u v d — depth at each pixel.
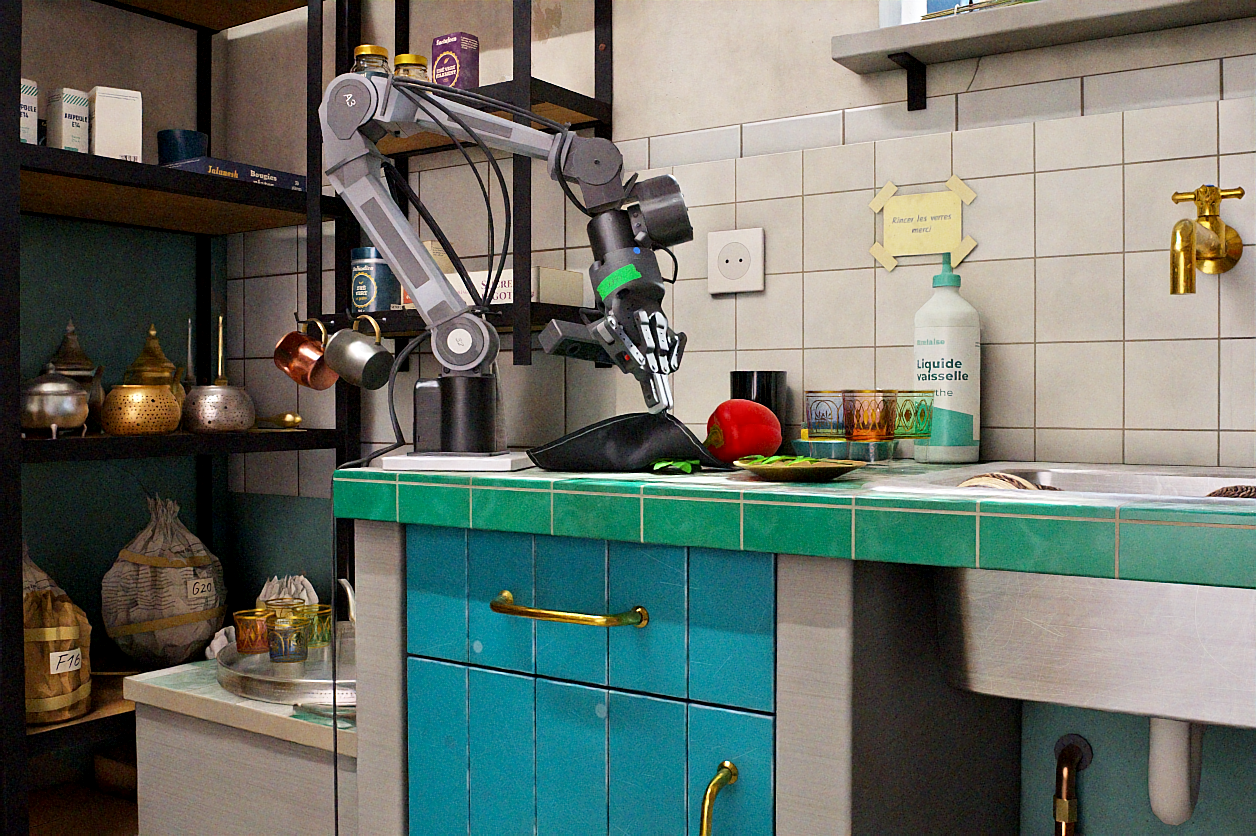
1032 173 1.376
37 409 1.548
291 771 1.398
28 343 1.892
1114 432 1.329
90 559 1.986
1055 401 1.365
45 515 1.918
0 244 1.451
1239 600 0.862
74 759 1.960
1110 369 1.330
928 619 1.119
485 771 1.196
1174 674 0.892
